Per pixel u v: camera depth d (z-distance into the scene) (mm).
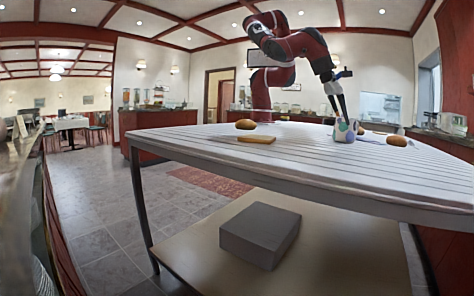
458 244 412
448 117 872
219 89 6963
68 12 1840
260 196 1425
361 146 547
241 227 813
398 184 215
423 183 210
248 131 781
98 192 1647
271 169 311
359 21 2526
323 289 557
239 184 2212
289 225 831
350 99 3227
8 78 3492
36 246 249
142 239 1094
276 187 317
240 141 533
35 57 3072
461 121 672
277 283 614
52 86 5677
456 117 703
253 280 634
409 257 809
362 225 972
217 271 676
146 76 4301
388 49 2563
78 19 2211
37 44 2309
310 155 388
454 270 354
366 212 231
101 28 2778
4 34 1040
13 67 2915
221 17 3179
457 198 141
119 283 691
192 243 845
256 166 328
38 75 4858
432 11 1156
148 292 688
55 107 6046
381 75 2775
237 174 363
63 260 375
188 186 2069
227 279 635
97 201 1468
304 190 288
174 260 712
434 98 2032
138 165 690
